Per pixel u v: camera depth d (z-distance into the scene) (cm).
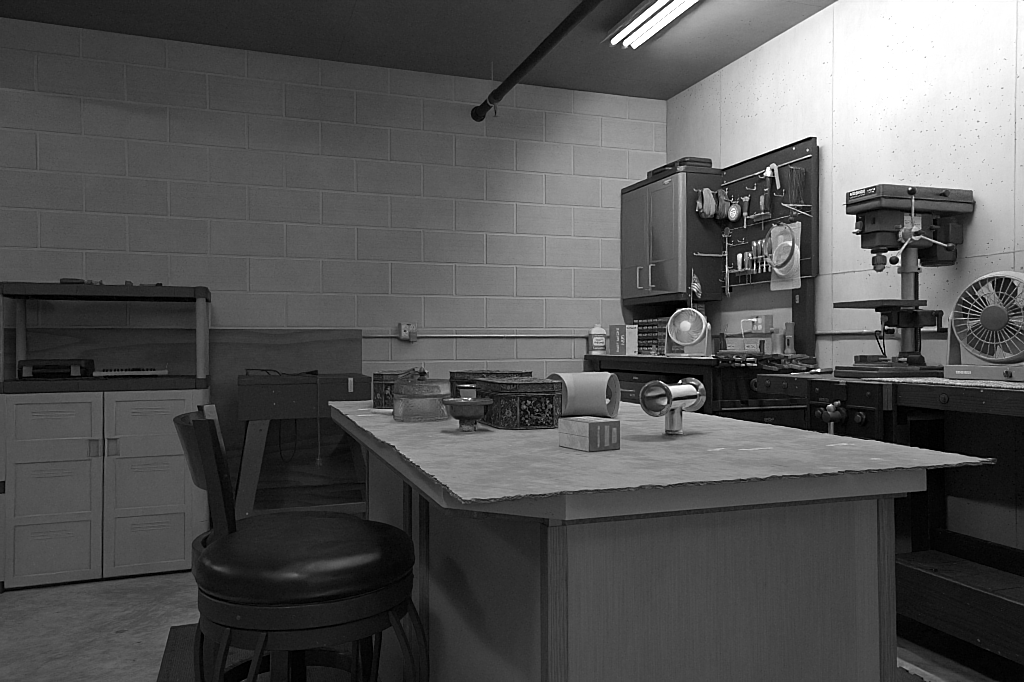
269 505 439.8
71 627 313.0
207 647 200.7
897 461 131.3
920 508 318.4
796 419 385.2
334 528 157.8
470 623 145.9
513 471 121.1
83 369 383.1
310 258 452.6
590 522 110.0
